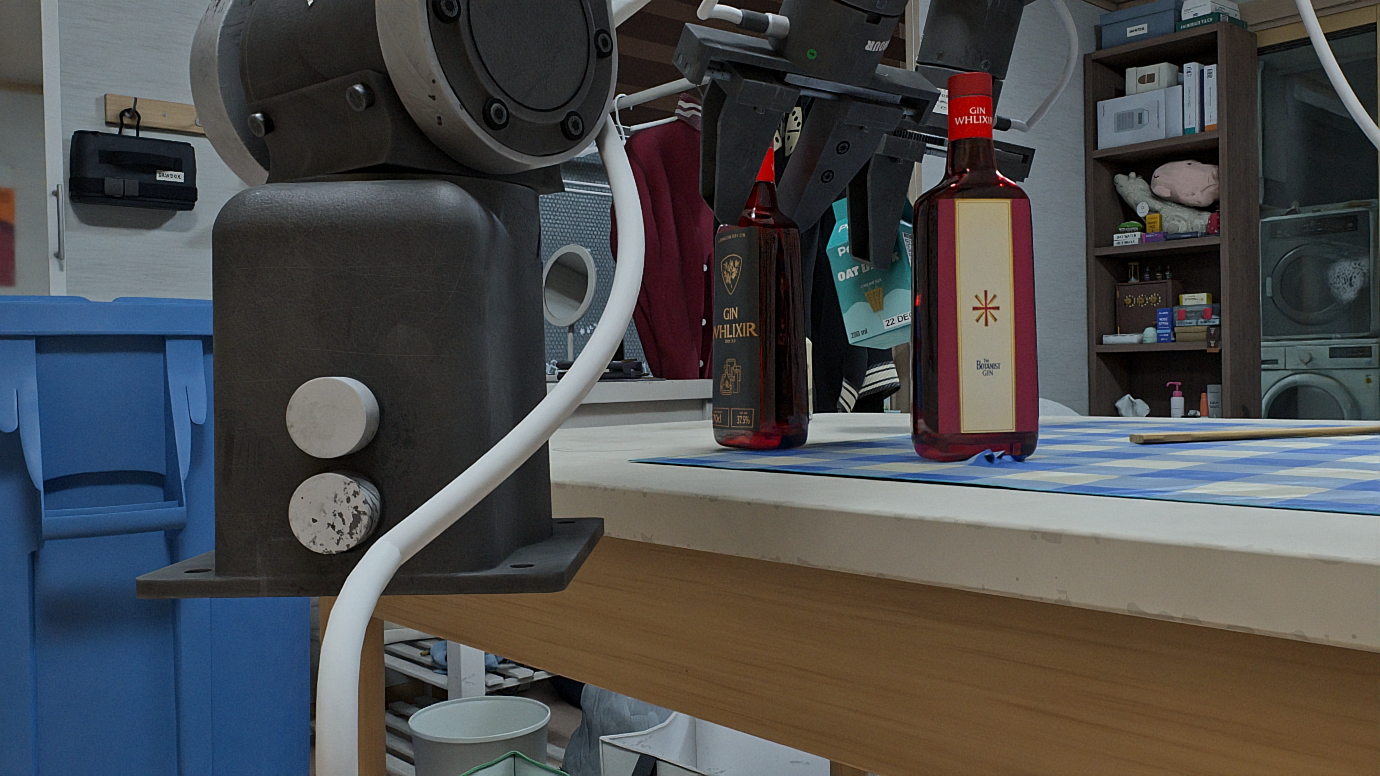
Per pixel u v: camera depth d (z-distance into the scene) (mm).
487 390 240
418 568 234
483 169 262
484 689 1873
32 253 2022
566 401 232
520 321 271
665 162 2388
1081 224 4676
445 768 1623
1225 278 4267
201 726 1351
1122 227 4577
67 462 1250
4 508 1229
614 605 540
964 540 339
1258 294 4438
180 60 2309
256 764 1442
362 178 252
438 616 665
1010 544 327
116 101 2214
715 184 603
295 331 235
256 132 270
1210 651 331
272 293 235
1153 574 296
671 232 2344
